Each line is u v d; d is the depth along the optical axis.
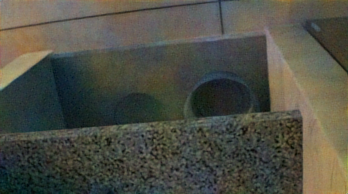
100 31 0.961
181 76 0.949
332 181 0.400
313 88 0.544
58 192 0.616
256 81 0.940
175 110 0.981
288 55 0.696
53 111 0.959
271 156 0.565
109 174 0.596
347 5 0.893
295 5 0.904
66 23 0.960
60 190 0.614
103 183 0.603
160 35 0.954
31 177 0.610
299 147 0.557
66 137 0.579
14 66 0.883
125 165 0.588
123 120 1.001
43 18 0.959
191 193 0.597
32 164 0.601
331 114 0.464
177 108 0.979
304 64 0.641
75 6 0.943
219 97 0.959
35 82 0.877
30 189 0.618
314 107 0.488
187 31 0.946
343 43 0.667
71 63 0.958
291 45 0.751
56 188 0.613
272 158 0.566
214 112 0.973
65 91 0.985
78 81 0.973
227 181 0.585
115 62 0.949
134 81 0.963
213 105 0.967
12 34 0.979
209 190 0.593
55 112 0.970
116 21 0.949
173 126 0.564
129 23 0.949
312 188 0.510
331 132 0.424
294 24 0.908
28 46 0.988
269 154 0.564
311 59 0.660
